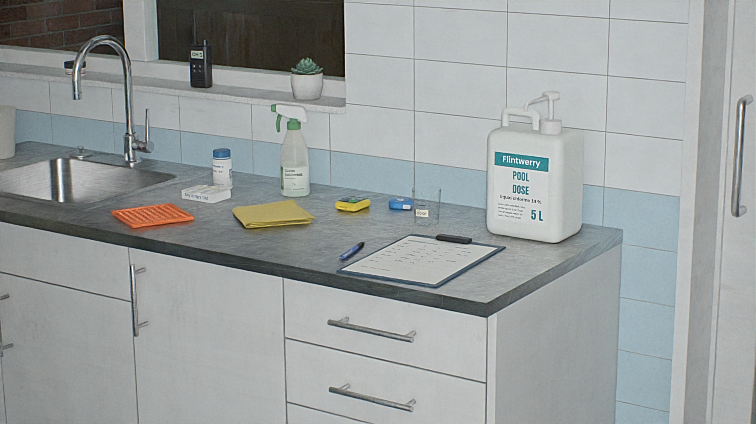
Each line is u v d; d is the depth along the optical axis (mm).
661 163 3007
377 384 2829
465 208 3282
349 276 2762
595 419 3105
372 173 3443
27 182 3789
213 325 3051
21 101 4100
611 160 3072
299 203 3343
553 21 3079
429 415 2772
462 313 2675
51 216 3242
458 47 3229
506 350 2688
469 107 3247
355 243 2995
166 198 3403
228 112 3661
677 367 3085
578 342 2969
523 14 3116
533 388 2812
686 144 2961
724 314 3168
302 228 3119
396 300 2757
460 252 2905
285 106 3374
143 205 3337
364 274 2761
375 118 3402
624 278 3116
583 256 2931
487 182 3029
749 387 3171
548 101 2942
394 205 3278
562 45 3079
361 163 3455
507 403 2722
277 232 3088
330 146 3497
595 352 3054
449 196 3331
